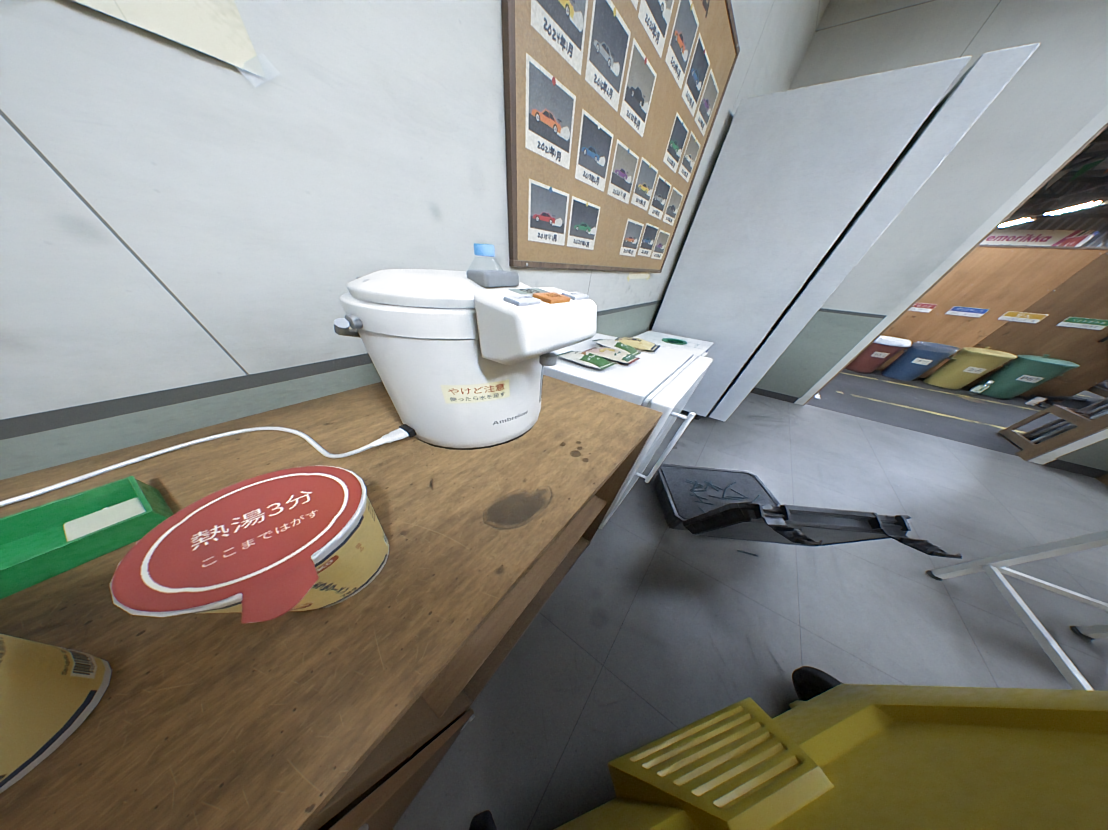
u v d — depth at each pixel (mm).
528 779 530
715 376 1599
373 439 352
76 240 230
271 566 124
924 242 1436
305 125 291
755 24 856
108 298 255
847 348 1846
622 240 894
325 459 313
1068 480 1525
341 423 378
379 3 287
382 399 446
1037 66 1063
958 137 801
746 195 1110
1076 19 987
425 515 256
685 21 614
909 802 278
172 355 302
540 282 706
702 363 776
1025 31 1042
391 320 211
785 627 791
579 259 768
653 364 728
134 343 279
